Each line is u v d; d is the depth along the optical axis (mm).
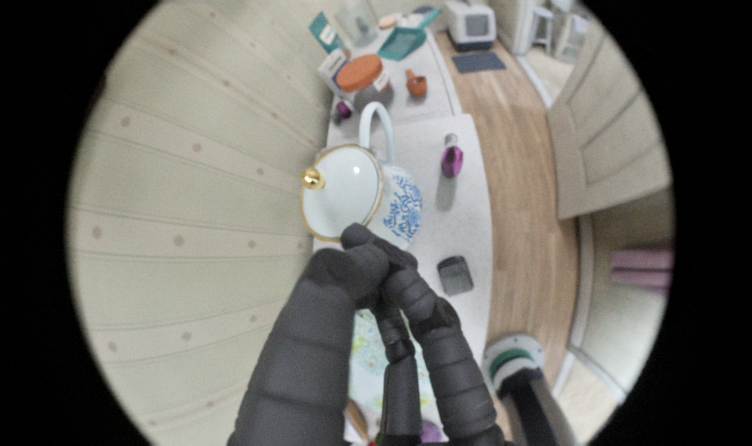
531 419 246
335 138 375
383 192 125
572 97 345
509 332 683
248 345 191
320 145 386
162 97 74
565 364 426
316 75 348
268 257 252
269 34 186
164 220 108
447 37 1005
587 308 395
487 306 188
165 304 97
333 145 348
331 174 125
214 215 170
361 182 121
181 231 128
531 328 622
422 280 66
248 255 218
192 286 134
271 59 213
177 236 123
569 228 582
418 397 52
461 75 944
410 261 75
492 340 721
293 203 310
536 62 619
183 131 116
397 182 155
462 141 227
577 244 544
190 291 131
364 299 89
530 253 696
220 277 173
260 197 240
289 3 190
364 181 122
